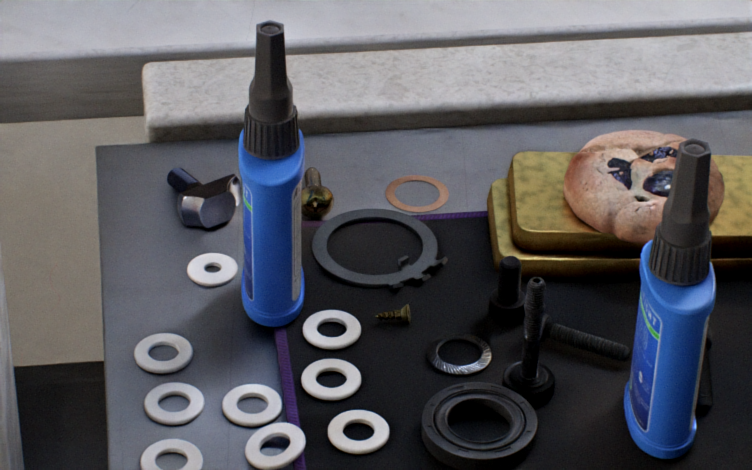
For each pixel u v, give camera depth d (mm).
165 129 834
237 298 759
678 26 1113
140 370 726
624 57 875
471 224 791
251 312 739
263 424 704
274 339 741
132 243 783
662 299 656
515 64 869
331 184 816
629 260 762
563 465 688
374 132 845
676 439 686
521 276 763
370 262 772
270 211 711
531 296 690
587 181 758
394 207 805
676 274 658
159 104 840
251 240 722
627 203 749
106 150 831
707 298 657
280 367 724
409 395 714
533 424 693
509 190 789
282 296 733
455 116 848
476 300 755
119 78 1088
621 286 763
